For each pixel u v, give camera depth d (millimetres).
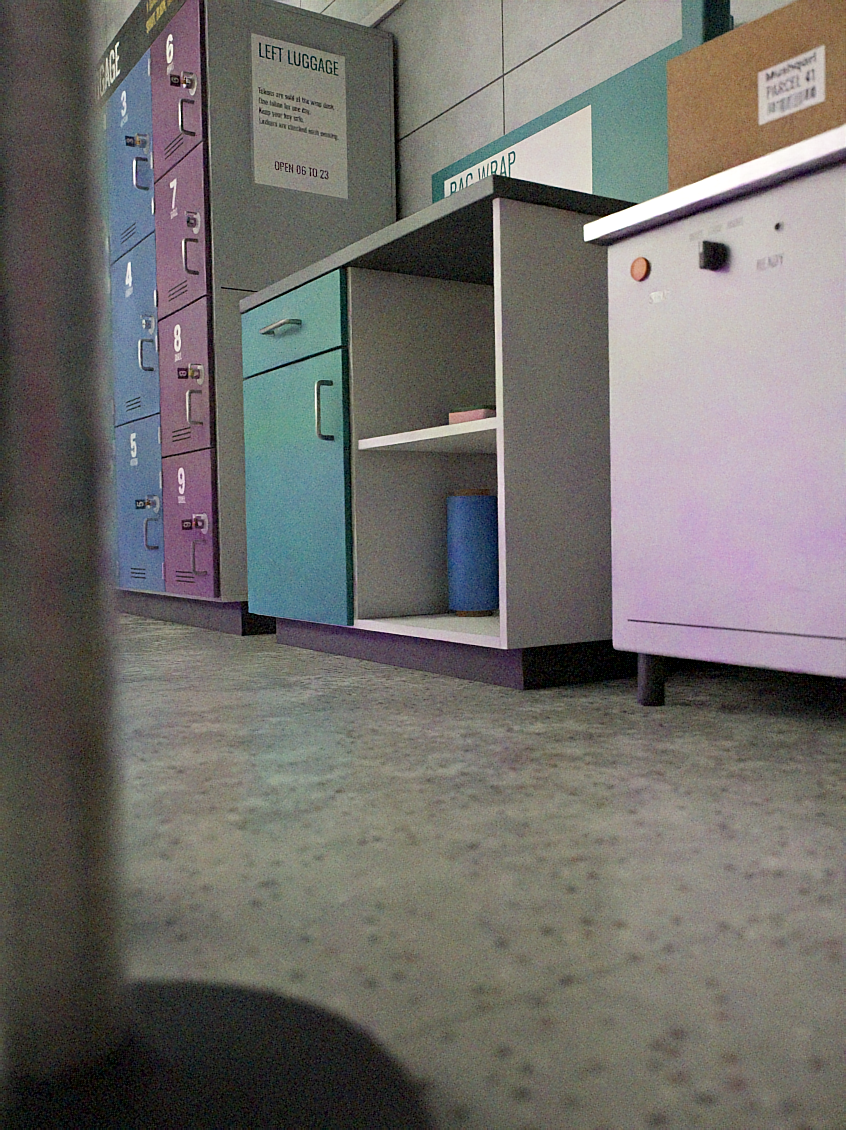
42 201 420
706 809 1075
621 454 1681
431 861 923
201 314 2961
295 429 2476
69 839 431
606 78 2467
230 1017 548
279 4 3018
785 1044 586
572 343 1907
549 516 1886
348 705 1763
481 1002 646
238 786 1211
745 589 1479
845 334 1331
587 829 1012
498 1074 560
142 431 3443
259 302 2624
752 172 1407
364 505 2298
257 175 2990
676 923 768
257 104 2986
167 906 823
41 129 419
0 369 419
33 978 427
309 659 2414
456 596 2295
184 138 3026
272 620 3054
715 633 1529
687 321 1553
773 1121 511
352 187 3157
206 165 2922
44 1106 422
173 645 2779
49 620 425
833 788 1150
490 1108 527
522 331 1845
